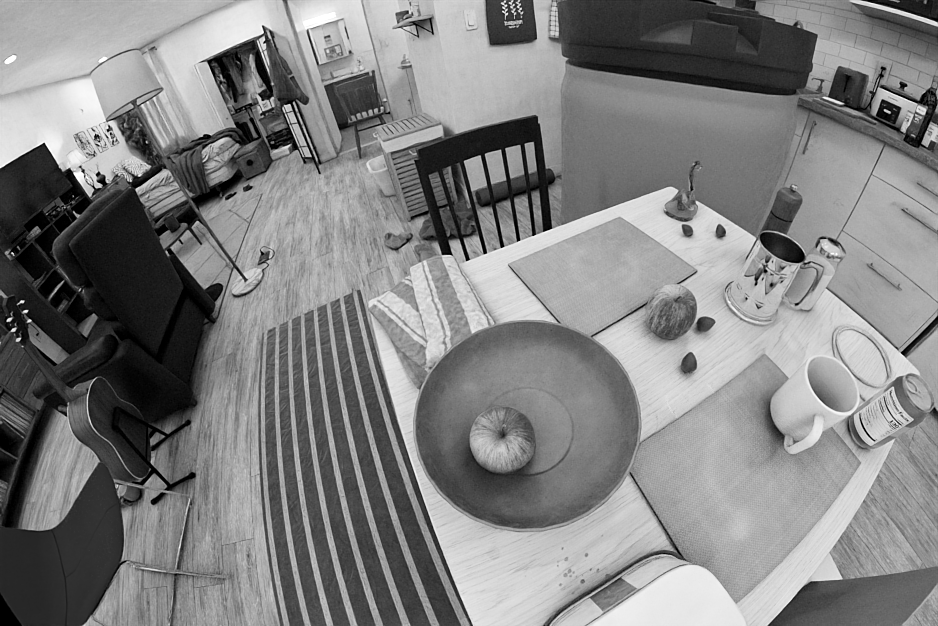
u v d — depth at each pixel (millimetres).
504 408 329
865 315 949
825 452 255
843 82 817
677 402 363
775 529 220
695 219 628
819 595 234
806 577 174
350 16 4107
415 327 490
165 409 1131
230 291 1974
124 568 651
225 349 1560
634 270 535
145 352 1019
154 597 601
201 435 1163
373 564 790
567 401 384
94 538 431
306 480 1007
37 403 1098
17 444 852
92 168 2471
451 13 1411
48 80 1510
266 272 2060
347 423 1172
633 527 272
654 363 410
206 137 3609
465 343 404
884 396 213
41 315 1440
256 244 2409
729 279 492
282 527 874
